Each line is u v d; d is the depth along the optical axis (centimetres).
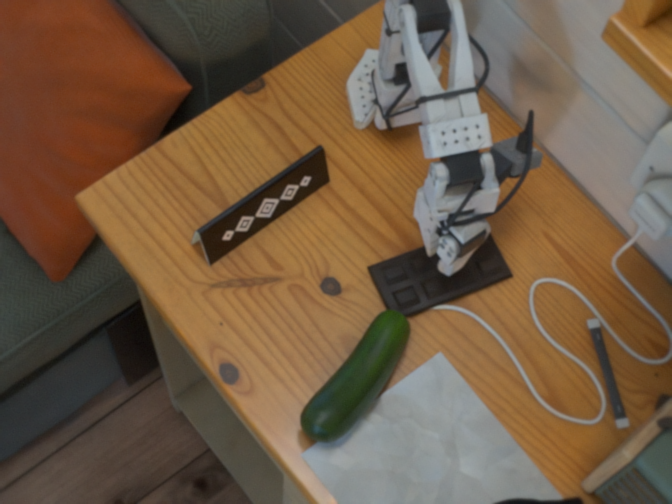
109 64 124.3
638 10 62.4
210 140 115.7
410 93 107.6
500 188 115.2
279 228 112.1
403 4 95.0
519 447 104.4
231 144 115.6
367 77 117.9
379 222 113.0
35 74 128.8
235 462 174.3
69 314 148.4
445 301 109.4
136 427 184.7
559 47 103.9
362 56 120.7
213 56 121.9
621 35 63.4
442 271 108.6
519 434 105.0
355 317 108.8
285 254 111.1
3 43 130.2
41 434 183.3
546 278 111.1
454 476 103.0
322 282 110.1
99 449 182.9
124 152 130.4
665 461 90.2
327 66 120.0
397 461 103.3
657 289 111.6
